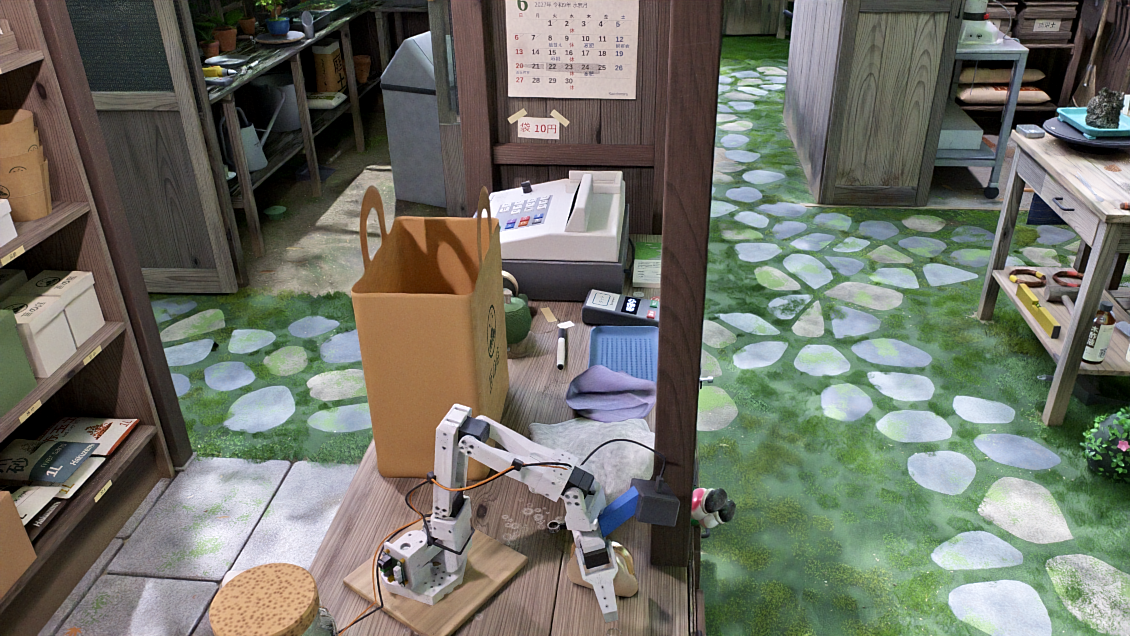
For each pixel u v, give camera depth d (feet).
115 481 8.005
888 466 8.683
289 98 15.333
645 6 6.390
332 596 3.734
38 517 7.145
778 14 25.953
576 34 6.532
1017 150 10.192
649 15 6.417
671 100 2.852
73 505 7.439
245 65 13.310
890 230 13.700
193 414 9.708
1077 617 7.000
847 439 9.076
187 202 11.551
